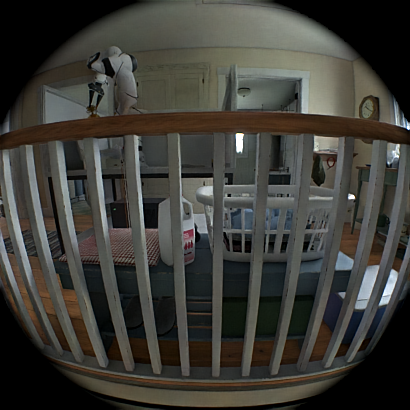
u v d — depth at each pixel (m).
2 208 2.834
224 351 0.784
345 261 0.636
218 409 0.694
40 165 2.783
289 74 2.383
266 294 0.621
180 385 0.651
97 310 0.714
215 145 0.462
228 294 0.625
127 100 1.108
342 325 0.584
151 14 1.639
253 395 0.661
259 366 0.687
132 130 0.450
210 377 0.650
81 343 0.785
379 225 1.762
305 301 0.664
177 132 0.450
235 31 1.994
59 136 0.456
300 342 0.767
